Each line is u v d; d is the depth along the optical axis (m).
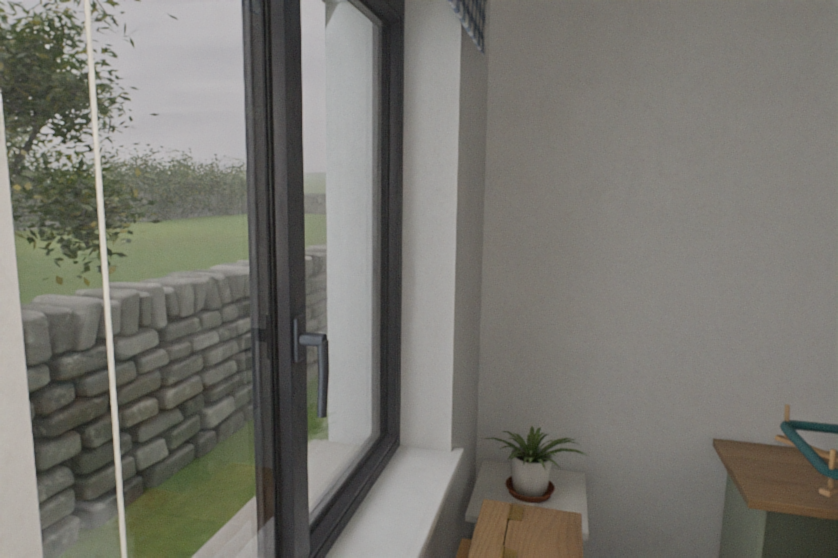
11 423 0.295
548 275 1.893
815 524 1.775
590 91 1.782
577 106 1.798
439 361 1.512
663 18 1.704
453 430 1.566
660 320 1.826
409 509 1.259
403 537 1.157
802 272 1.708
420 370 1.529
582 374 1.911
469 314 1.732
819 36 1.614
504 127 1.862
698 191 1.747
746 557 1.603
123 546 0.301
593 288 1.864
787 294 1.726
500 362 1.975
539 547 1.262
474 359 1.881
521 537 1.298
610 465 1.931
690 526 1.894
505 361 1.970
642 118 1.757
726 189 1.727
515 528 1.332
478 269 1.865
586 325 1.886
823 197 1.667
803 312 1.722
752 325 1.762
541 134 1.836
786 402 1.769
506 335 1.957
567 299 1.889
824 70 1.623
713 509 1.868
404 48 1.420
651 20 1.713
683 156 1.743
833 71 1.618
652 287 1.818
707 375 1.814
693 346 1.813
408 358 1.532
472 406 1.892
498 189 1.894
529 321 1.930
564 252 1.870
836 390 1.730
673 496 1.894
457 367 1.576
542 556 1.231
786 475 1.583
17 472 0.300
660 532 1.921
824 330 1.715
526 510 1.408
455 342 1.527
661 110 1.740
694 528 1.891
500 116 1.860
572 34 1.772
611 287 1.849
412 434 1.561
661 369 1.847
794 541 1.797
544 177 1.853
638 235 1.807
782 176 1.685
